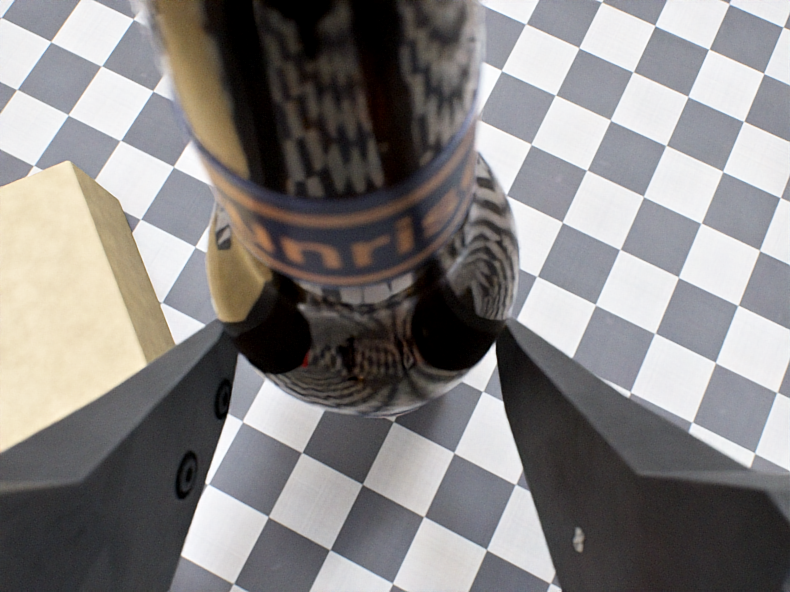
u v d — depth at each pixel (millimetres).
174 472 95
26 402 196
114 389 91
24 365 198
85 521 71
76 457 74
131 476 82
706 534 62
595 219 254
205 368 104
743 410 239
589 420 86
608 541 83
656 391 240
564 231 253
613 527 81
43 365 199
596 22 274
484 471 233
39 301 203
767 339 245
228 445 233
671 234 254
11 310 202
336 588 223
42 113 260
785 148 263
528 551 227
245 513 228
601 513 84
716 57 271
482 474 232
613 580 82
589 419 86
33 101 261
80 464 73
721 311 247
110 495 77
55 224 208
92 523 73
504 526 229
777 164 261
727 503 59
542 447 104
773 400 240
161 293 245
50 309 202
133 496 83
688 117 265
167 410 91
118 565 80
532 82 267
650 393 240
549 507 103
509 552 227
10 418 195
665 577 70
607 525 83
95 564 74
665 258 251
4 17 270
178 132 260
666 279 250
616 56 270
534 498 109
